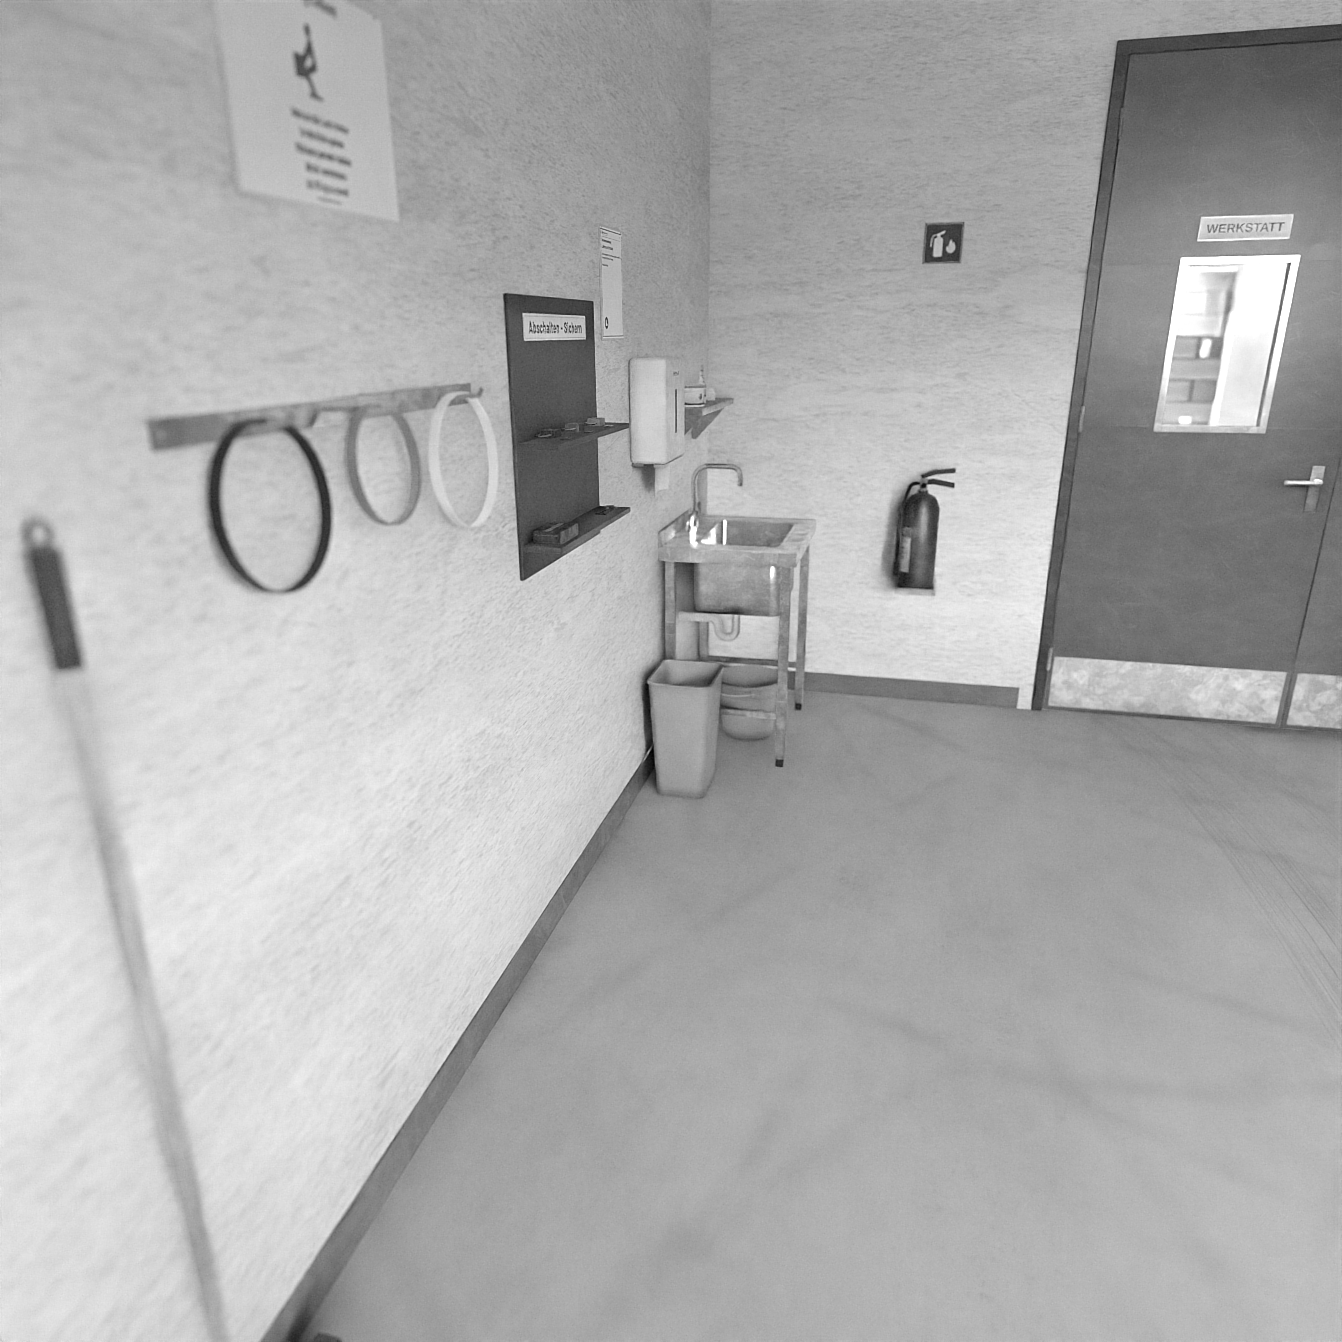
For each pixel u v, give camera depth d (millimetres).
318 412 1484
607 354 2836
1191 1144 2009
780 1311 1672
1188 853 3125
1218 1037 2312
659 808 3447
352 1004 1723
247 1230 1475
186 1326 1356
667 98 3246
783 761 3760
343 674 1615
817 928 2746
